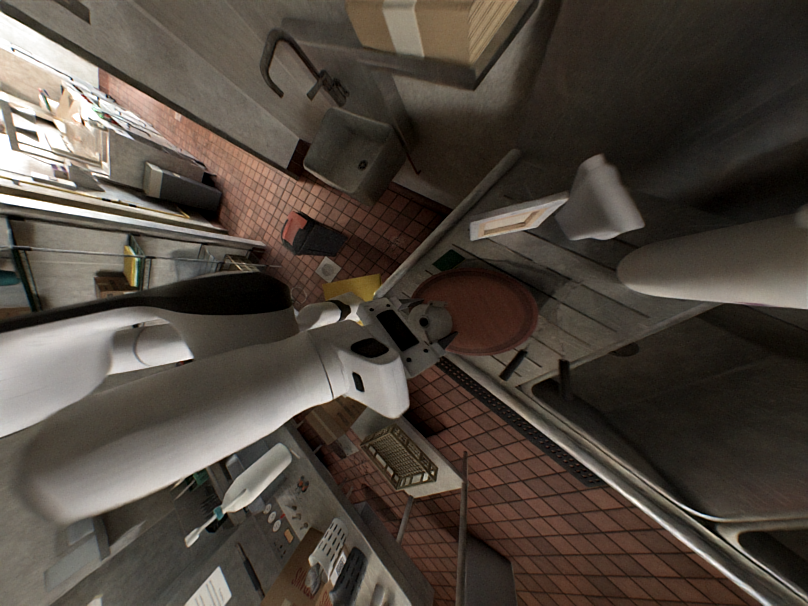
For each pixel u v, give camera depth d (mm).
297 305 2191
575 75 233
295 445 919
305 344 137
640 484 375
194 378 101
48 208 1145
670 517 345
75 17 800
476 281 287
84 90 2966
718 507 339
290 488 994
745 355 469
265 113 1398
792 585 304
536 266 412
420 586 810
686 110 210
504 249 436
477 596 1187
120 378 2293
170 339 315
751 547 335
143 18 884
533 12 216
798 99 166
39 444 73
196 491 1856
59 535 1404
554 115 291
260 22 506
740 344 471
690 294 256
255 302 159
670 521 341
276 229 2211
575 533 1157
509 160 386
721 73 175
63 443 74
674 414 486
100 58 894
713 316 448
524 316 263
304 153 1776
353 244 1700
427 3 203
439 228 468
